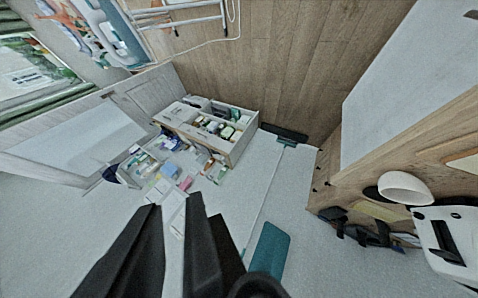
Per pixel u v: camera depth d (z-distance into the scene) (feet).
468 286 0.895
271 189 4.242
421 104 1.049
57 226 4.084
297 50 3.121
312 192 3.741
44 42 6.259
